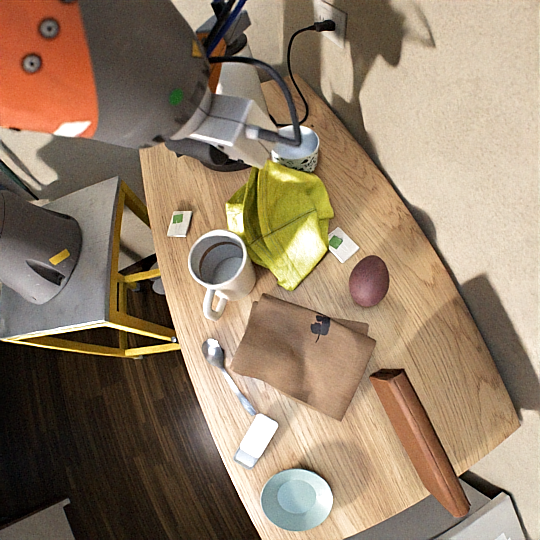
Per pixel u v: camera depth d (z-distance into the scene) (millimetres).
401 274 409
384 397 312
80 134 119
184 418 1090
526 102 176
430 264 412
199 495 956
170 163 513
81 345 755
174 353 1199
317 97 567
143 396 1126
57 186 699
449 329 374
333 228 441
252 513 293
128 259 1256
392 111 380
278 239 409
